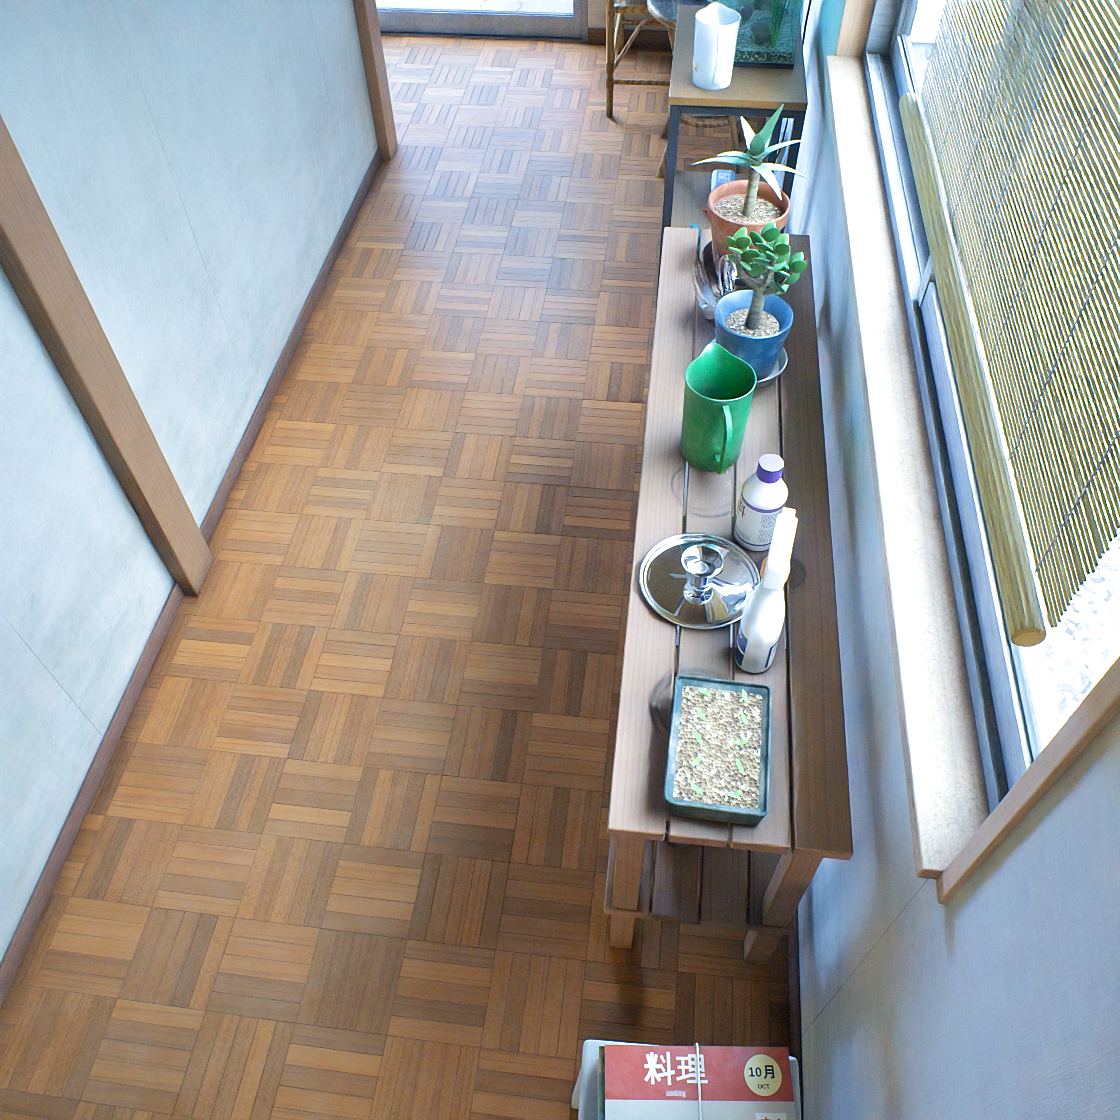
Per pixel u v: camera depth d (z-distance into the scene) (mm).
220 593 2071
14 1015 1540
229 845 1716
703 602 1315
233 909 1644
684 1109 1030
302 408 2434
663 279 1787
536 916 1630
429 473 2284
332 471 2294
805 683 1239
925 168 968
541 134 3281
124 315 1760
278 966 1584
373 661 1956
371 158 3099
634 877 1331
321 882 1672
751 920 1424
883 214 1522
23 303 1471
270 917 1635
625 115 3356
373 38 2900
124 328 1763
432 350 2569
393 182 3103
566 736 1843
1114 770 582
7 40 1385
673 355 1650
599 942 1601
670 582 1338
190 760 1823
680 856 1487
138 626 1903
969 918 802
